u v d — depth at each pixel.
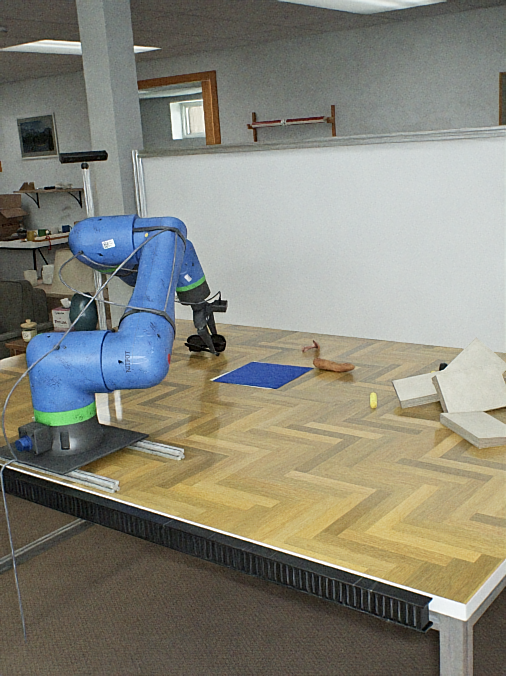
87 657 2.584
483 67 5.652
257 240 2.883
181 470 1.705
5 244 8.029
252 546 1.371
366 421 1.921
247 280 2.951
